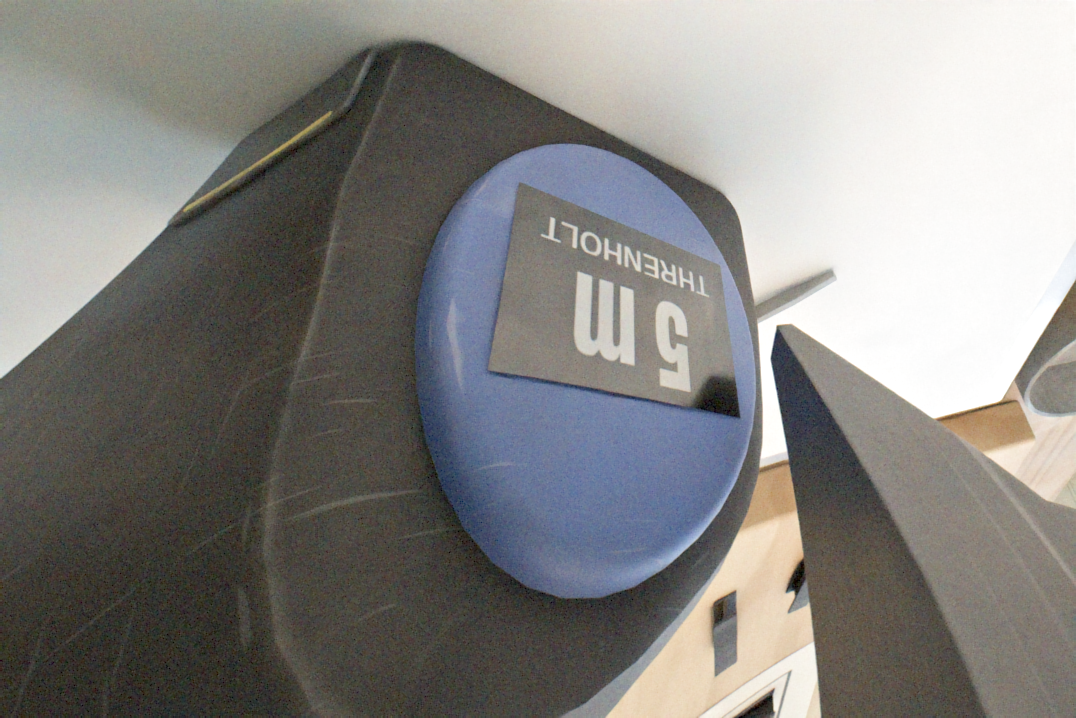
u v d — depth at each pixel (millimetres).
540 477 68
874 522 68
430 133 85
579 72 108
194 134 96
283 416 61
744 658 349
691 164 129
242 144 95
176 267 79
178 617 58
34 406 74
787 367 95
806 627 362
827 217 153
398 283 71
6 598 63
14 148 93
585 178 98
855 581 71
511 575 66
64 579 62
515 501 65
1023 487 71
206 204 87
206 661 57
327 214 72
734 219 131
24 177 95
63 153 94
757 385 106
